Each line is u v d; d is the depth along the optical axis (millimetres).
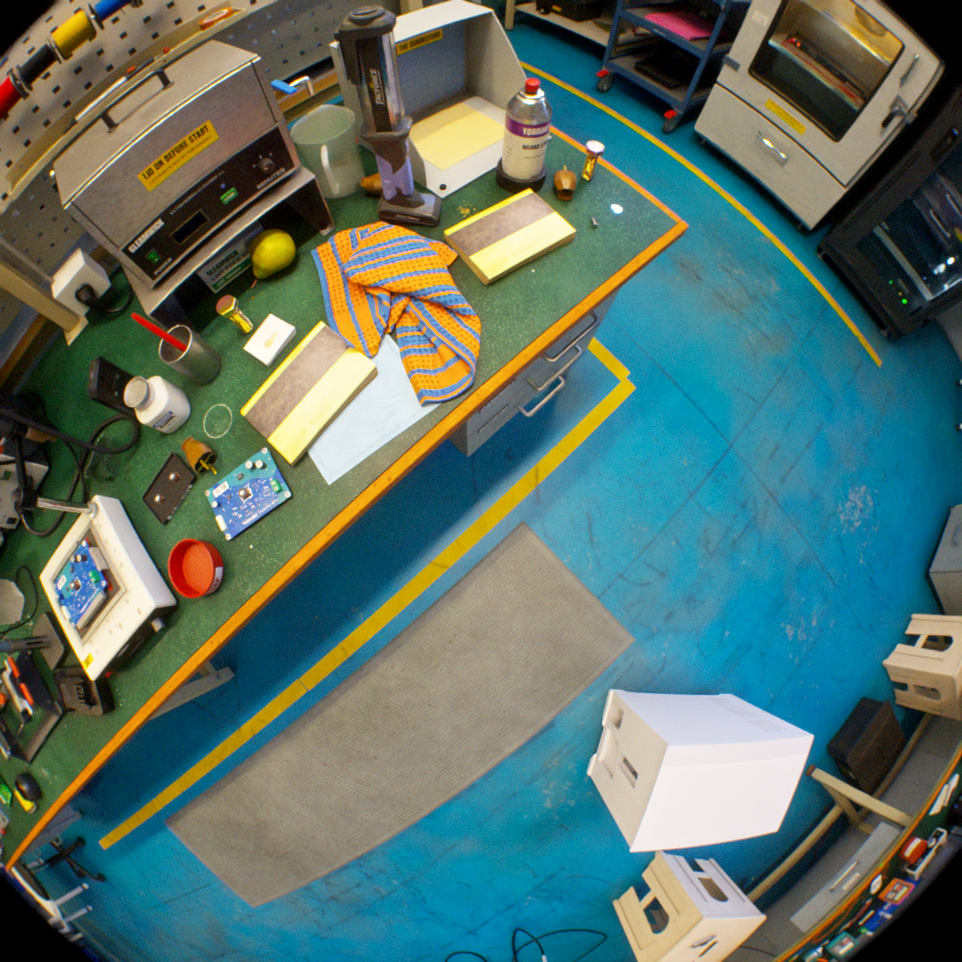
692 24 1150
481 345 566
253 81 320
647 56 1530
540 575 1269
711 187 1567
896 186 871
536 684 1209
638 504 1309
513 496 1314
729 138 1403
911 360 1431
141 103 289
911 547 1265
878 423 1366
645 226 608
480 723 1185
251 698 1192
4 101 137
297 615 1246
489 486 1320
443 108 656
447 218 607
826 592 1245
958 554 1055
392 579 1269
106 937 741
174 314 580
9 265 385
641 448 1341
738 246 1503
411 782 1146
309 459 539
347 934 993
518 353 565
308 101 643
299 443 523
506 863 1084
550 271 589
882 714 998
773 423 1360
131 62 295
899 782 952
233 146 379
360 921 1013
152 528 521
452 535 1293
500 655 1226
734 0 815
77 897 830
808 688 1179
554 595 1258
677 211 1528
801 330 1434
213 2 298
